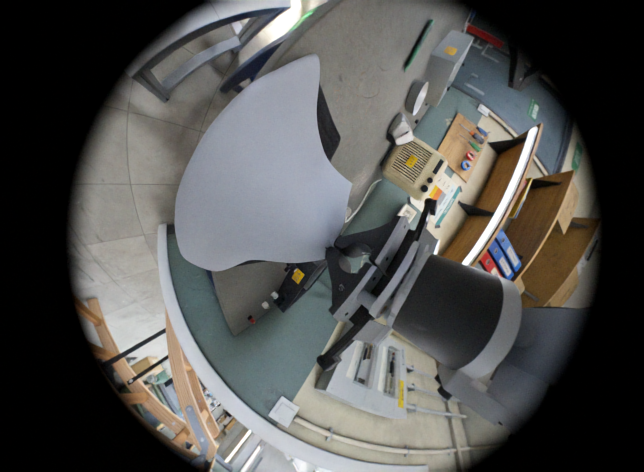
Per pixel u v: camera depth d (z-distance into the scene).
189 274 0.301
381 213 0.639
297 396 0.196
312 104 0.066
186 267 0.306
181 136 0.174
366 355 0.372
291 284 0.367
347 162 0.213
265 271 0.232
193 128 0.199
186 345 0.121
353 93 0.083
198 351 0.137
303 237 0.117
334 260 0.116
